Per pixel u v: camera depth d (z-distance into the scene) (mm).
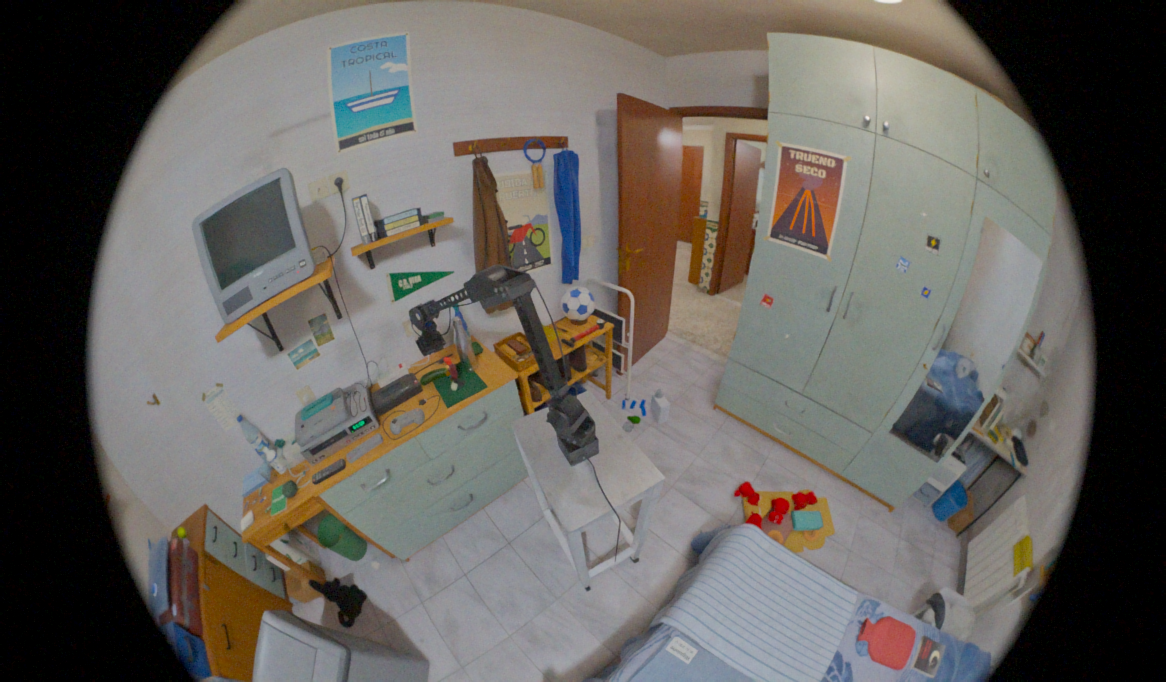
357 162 769
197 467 489
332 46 383
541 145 1270
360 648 512
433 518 1224
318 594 882
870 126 611
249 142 369
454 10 598
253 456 779
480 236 1196
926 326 787
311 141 580
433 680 725
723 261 3467
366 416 925
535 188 1360
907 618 391
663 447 1858
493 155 1170
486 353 1376
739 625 632
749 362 1686
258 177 478
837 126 729
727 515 1433
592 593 1158
